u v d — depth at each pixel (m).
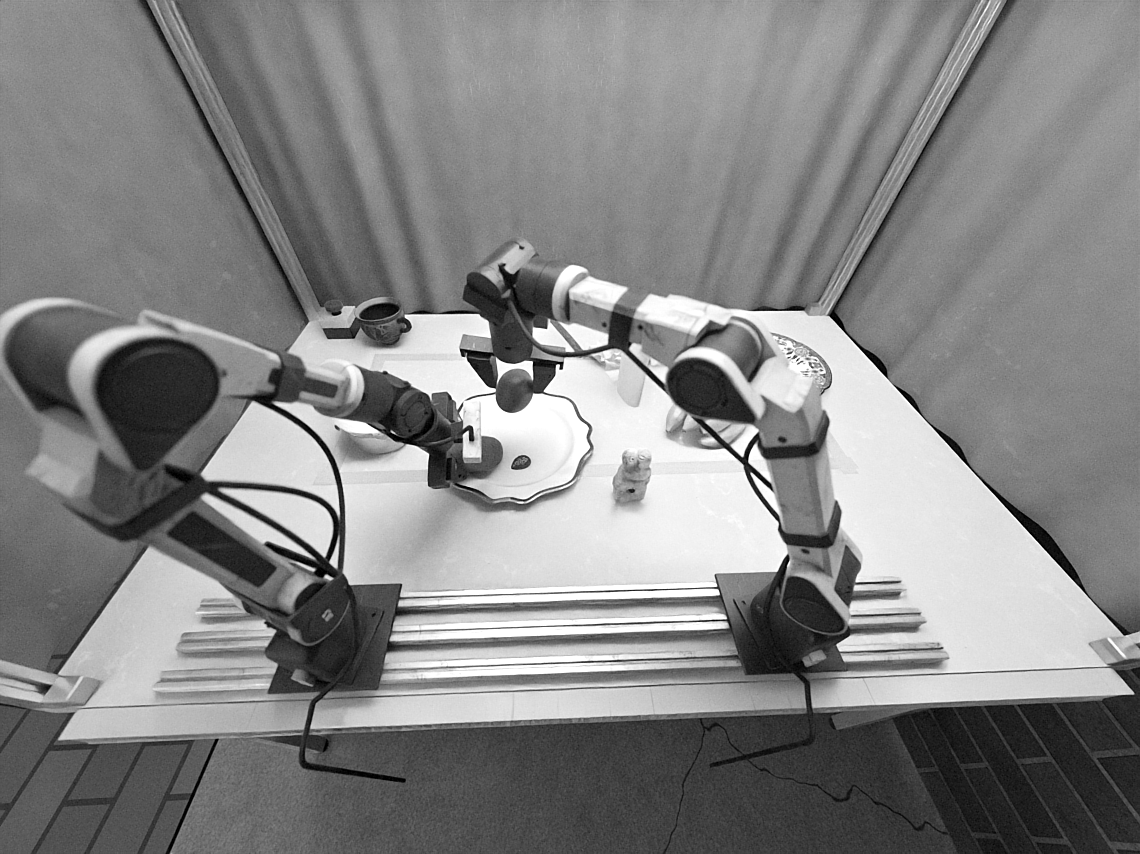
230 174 0.828
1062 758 0.727
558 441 0.773
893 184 0.873
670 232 0.979
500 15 0.699
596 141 0.835
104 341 0.207
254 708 0.488
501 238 0.974
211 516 0.296
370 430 0.697
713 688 0.507
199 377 0.243
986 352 0.721
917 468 0.748
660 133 0.824
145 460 0.232
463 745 1.044
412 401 0.462
